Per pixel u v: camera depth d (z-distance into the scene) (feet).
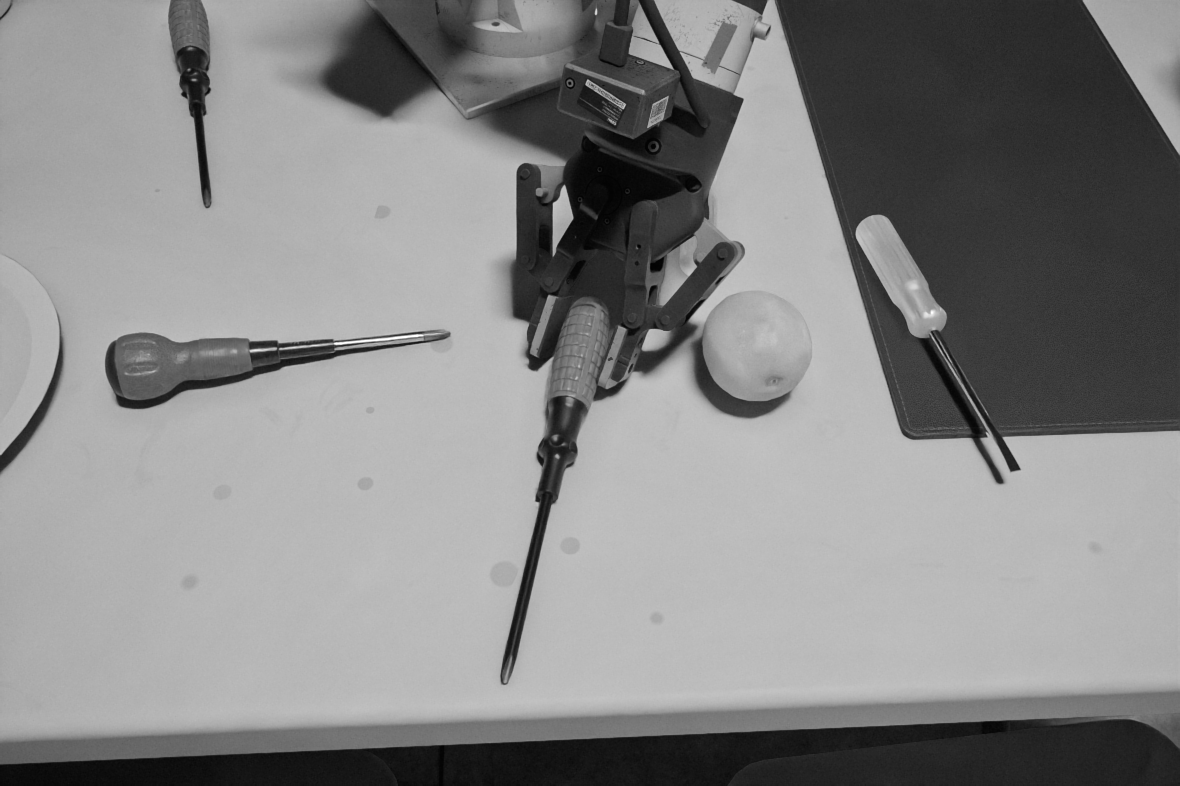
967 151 2.367
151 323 2.042
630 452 1.859
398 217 2.236
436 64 2.535
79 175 2.314
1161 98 2.518
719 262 1.753
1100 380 1.952
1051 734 2.536
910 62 2.580
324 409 1.913
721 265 1.753
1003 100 2.487
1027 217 2.231
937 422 1.888
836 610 1.670
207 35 2.565
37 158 2.349
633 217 1.773
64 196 2.270
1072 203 2.260
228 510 1.778
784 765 2.485
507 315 2.062
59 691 1.577
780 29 2.689
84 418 1.897
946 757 2.500
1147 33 2.690
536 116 2.457
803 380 1.964
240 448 1.858
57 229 2.205
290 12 2.722
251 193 2.281
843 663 1.614
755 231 2.217
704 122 1.664
